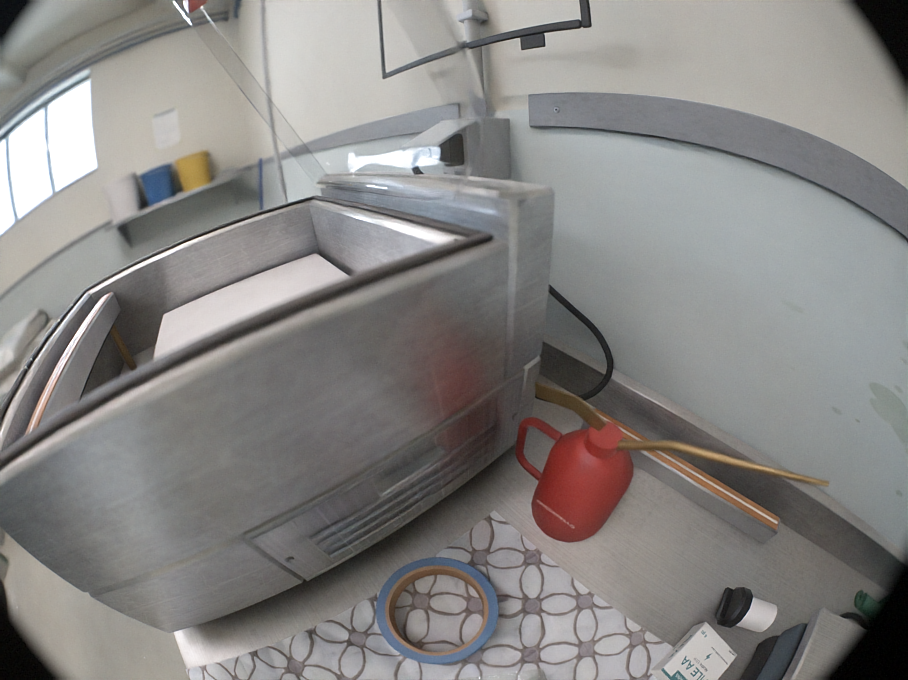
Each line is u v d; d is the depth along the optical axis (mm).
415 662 161
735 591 130
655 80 192
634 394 329
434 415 219
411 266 169
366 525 225
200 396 112
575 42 227
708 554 190
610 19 185
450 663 160
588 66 234
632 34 180
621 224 293
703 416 277
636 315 318
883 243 63
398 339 172
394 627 179
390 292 157
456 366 212
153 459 102
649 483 281
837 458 125
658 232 262
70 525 64
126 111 1201
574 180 315
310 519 183
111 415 84
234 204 2142
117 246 1584
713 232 215
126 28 781
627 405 342
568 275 376
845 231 100
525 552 245
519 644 169
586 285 360
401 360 179
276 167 1290
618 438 206
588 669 135
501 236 206
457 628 188
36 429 58
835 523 100
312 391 149
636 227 280
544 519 251
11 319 892
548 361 430
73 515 67
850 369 116
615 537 240
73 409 74
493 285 204
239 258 391
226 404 121
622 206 283
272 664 142
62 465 64
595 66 228
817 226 124
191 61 1358
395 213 269
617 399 353
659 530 232
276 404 138
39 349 128
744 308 211
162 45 1112
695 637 114
